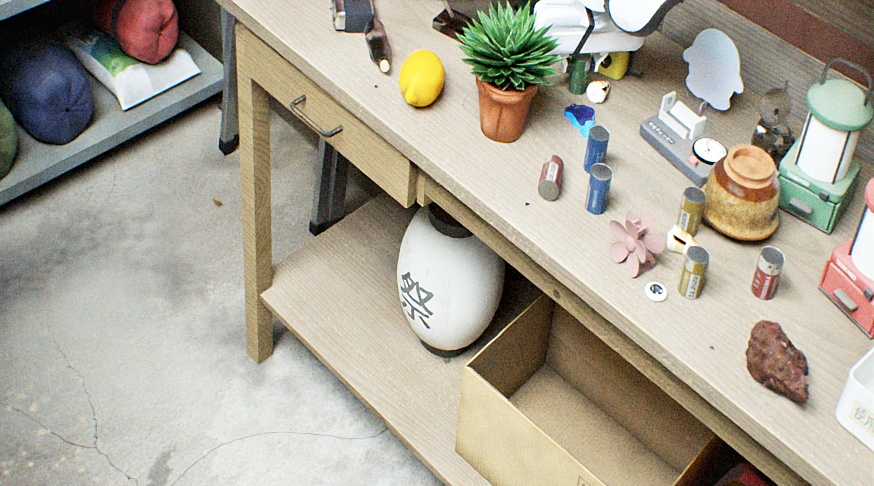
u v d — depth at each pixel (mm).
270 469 2401
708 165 1839
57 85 2785
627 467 2257
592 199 1749
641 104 1976
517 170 1819
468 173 1802
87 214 2872
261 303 2500
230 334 2646
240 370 2576
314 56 1976
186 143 3099
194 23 3366
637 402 2270
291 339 2655
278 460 2419
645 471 2255
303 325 2434
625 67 2016
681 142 1874
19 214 2848
